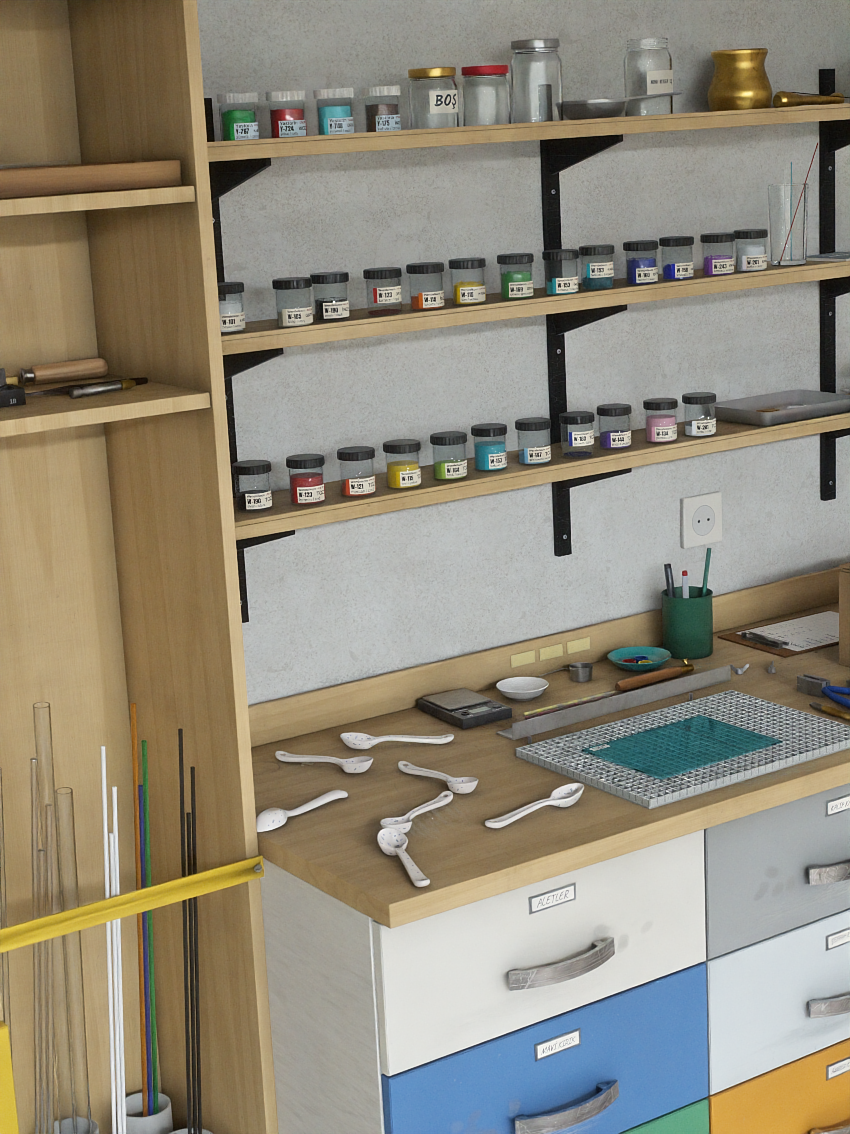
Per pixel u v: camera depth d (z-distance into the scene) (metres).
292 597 2.876
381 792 2.638
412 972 2.334
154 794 2.705
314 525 2.652
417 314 2.689
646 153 3.109
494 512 3.056
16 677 2.626
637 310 3.150
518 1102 2.462
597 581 3.195
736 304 3.266
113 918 2.401
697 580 3.318
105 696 2.705
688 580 3.306
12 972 2.693
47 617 2.637
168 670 2.602
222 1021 2.648
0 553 2.585
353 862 2.400
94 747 2.708
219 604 2.450
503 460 2.874
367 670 2.971
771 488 3.379
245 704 2.469
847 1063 2.797
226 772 2.512
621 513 3.200
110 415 2.307
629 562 3.227
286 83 2.735
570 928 2.463
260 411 2.796
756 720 2.818
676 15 3.098
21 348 2.555
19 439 2.574
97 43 2.465
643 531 3.233
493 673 3.073
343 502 2.676
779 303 3.320
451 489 2.768
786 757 2.667
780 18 3.219
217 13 2.660
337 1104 2.455
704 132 3.168
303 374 2.825
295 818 2.558
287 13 2.718
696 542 3.286
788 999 2.709
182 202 2.315
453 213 2.924
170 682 2.603
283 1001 2.530
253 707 2.838
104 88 2.470
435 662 3.013
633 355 3.161
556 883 2.438
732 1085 2.674
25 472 2.586
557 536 3.118
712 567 3.332
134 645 2.676
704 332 3.237
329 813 2.569
